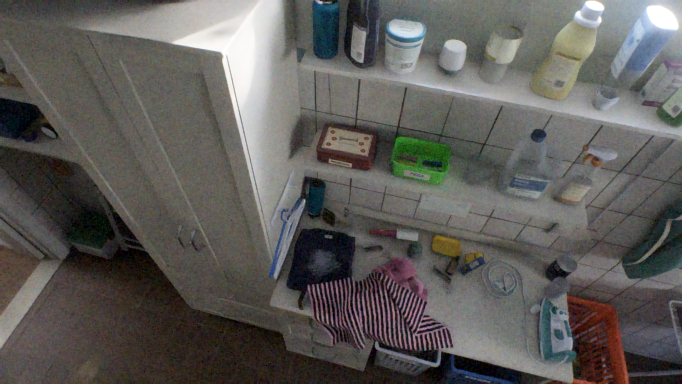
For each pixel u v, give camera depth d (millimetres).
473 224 1784
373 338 1661
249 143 1060
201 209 1381
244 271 1742
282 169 1428
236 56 869
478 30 1083
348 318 1588
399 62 1077
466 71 1127
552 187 1395
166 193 1337
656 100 1039
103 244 2592
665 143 1204
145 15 869
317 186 1762
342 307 1614
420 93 1297
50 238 2543
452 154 1477
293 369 2324
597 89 1097
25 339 2374
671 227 1390
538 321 1627
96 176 1371
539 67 1044
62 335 2397
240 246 1543
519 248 1808
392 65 1095
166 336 2416
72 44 887
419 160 1449
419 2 1064
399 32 1025
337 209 1934
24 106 1741
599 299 2015
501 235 1796
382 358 2156
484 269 1764
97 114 1091
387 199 1800
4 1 900
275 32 1065
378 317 1591
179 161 1174
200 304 2352
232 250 1594
